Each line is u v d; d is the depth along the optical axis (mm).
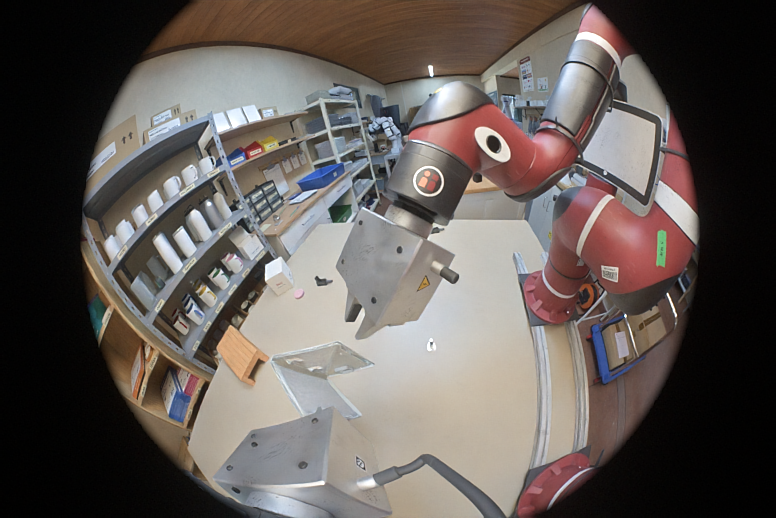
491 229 764
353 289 178
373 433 254
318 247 926
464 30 1092
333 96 1511
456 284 576
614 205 112
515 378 284
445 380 342
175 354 281
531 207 1498
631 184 83
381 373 389
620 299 89
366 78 3050
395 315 152
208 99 527
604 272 126
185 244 465
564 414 131
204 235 572
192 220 502
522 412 203
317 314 580
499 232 734
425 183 122
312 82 1578
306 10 482
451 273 138
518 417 197
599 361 381
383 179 2891
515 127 141
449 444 202
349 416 180
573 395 156
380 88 3948
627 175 88
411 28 1158
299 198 1286
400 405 311
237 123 749
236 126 716
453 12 719
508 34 888
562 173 139
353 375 392
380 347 453
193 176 467
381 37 1356
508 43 1142
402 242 146
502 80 3124
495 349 368
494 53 1667
